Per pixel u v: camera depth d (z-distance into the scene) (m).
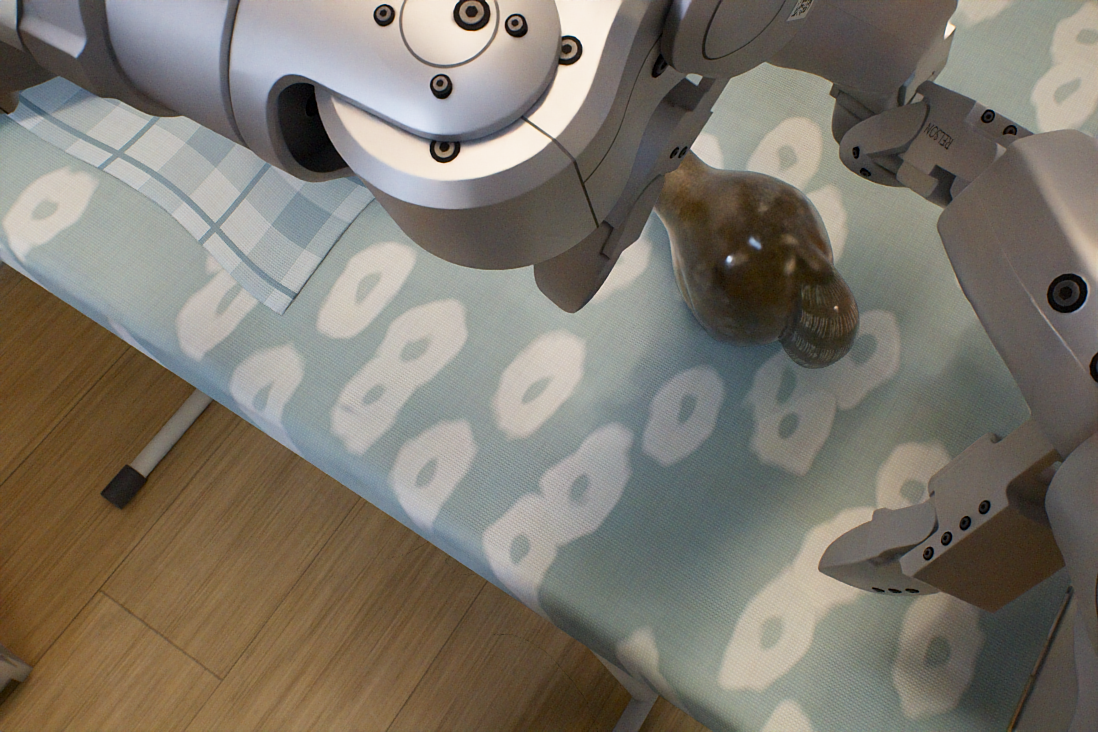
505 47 0.180
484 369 0.431
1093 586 0.200
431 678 1.236
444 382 0.429
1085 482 0.209
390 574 1.289
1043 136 0.255
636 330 0.439
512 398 0.426
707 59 0.210
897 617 0.388
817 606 0.389
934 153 0.289
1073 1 0.517
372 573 1.290
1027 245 0.238
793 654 0.382
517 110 0.181
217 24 0.194
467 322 0.441
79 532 1.313
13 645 1.254
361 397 0.426
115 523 1.318
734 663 0.380
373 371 0.431
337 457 0.417
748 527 0.402
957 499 0.267
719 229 0.392
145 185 0.469
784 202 0.390
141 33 0.203
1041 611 0.390
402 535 1.311
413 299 0.445
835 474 0.412
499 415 0.422
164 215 0.464
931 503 0.281
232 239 0.457
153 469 1.348
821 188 0.470
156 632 1.260
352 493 1.334
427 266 0.452
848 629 0.386
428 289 0.448
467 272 0.451
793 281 0.392
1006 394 0.426
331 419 0.422
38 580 1.287
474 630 1.260
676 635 0.385
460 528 0.403
